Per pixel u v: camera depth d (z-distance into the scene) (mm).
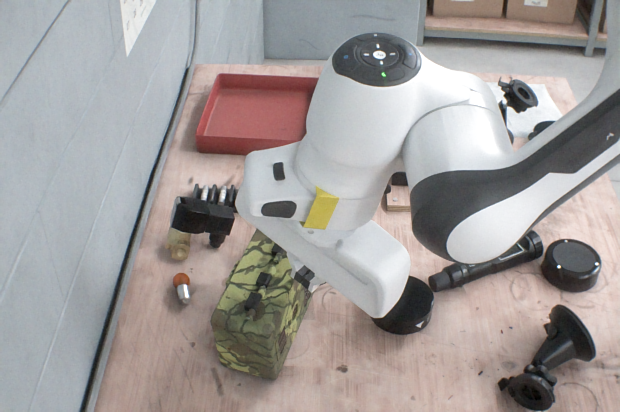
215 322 834
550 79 1446
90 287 891
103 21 896
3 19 607
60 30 749
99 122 906
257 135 1272
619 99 550
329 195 684
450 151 619
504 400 873
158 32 1193
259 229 829
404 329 941
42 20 698
